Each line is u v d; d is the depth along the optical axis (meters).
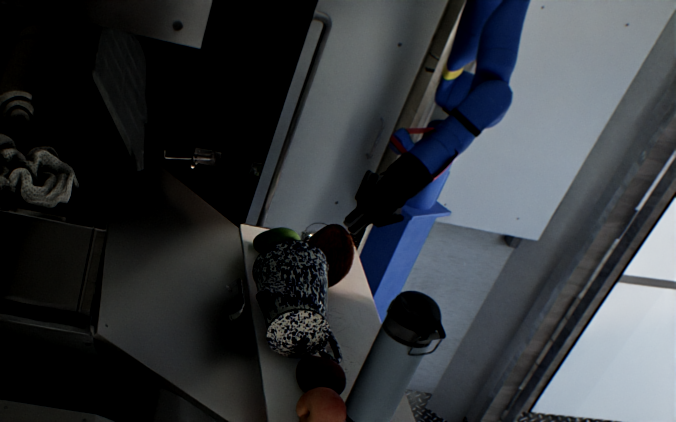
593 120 2.450
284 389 1.529
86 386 1.307
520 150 2.504
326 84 2.575
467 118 1.603
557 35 2.310
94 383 1.303
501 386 2.947
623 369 2.873
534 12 2.275
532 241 2.794
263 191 2.788
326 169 2.740
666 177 2.457
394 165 1.630
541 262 2.794
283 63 1.785
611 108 2.430
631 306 2.706
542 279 2.808
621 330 2.764
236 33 1.750
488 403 3.009
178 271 1.592
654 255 2.591
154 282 1.495
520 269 2.848
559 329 3.925
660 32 2.308
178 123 1.865
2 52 1.777
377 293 2.304
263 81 1.809
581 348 2.797
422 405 3.253
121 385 1.324
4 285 1.231
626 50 2.335
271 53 1.773
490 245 2.836
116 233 1.513
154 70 1.796
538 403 2.937
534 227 2.655
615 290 2.660
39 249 1.194
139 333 1.347
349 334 1.711
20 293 1.239
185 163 1.921
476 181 2.563
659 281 2.653
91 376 1.295
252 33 1.749
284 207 2.822
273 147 2.696
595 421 3.014
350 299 1.816
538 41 2.319
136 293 1.424
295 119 1.876
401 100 2.604
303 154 2.710
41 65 1.388
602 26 2.297
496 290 2.926
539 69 2.364
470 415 3.122
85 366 1.283
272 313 1.572
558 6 2.267
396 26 2.474
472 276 2.909
